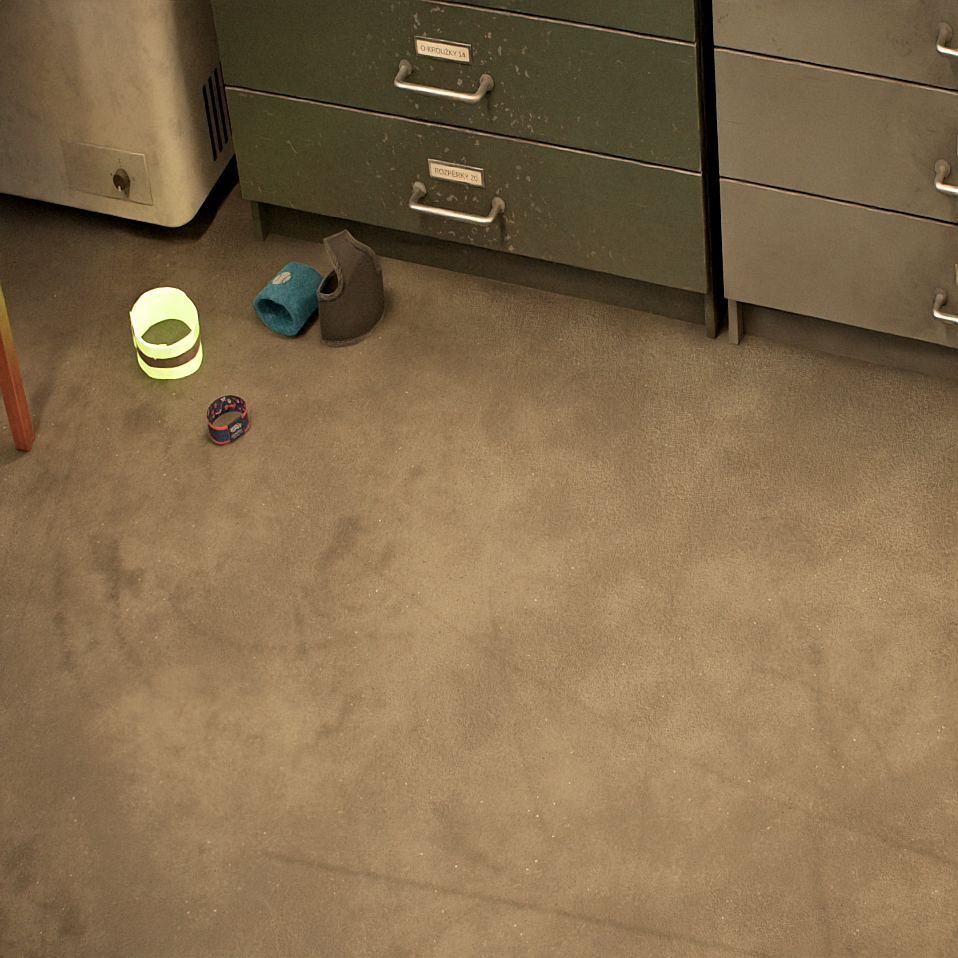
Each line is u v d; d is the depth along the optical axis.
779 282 2.902
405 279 3.150
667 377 2.978
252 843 2.535
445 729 2.622
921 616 2.676
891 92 2.691
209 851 2.532
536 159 2.942
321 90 3.014
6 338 2.894
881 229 2.801
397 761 2.597
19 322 3.163
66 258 3.248
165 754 2.629
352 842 2.526
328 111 3.028
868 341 2.951
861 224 2.808
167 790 2.593
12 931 2.477
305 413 2.989
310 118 3.046
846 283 2.864
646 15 2.762
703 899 2.441
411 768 2.589
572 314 3.074
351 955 2.427
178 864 2.523
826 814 2.501
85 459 2.967
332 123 3.037
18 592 2.818
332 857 2.515
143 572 2.824
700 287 2.954
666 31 2.764
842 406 2.917
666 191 2.892
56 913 2.489
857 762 2.544
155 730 2.654
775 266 2.891
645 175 2.891
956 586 2.702
